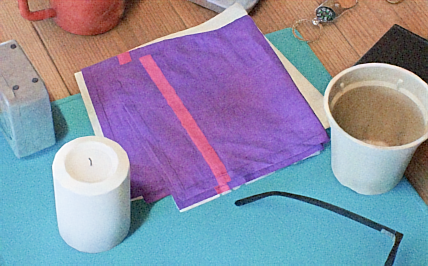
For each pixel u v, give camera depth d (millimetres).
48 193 958
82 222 887
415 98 952
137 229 936
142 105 1010
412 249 932
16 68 944
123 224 912
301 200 927
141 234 933
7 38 1080
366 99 974
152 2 1120
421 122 945
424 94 941
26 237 928
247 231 939
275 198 962
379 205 961
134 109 1007
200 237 933
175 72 1038
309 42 1086
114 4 1063
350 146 913
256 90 1026
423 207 961
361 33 1100
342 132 903
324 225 945
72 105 1024
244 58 1051
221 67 1044
